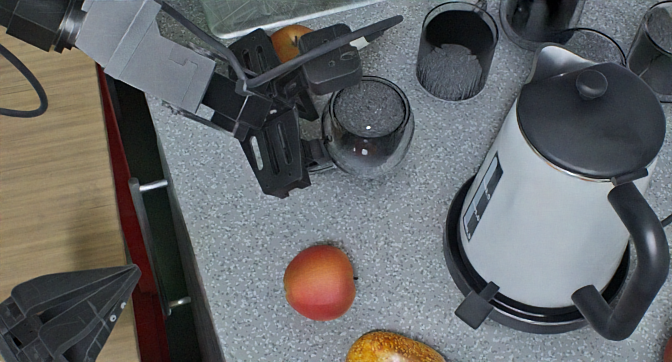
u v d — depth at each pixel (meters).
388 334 0.825
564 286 0.809
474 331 0.858
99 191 1.004
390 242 0.907
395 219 0.922
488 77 1.026
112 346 0.907
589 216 0.732
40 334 0.562
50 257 0.958
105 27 0.687
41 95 0.770
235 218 0.917
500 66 1.035
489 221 0.805
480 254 0.836
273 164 0.818
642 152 0.703
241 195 0.932
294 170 0.787
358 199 0.933
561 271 0.791
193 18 1.060
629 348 0.853
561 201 0.725
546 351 0.849
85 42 0.685
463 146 0.973
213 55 0.722
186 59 0.711
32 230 0.975
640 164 0.700
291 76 0.770
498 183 0.775
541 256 0.781
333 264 0.815
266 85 0.761
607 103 0.723
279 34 0.966
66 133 1.045
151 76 0.703
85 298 0.581
